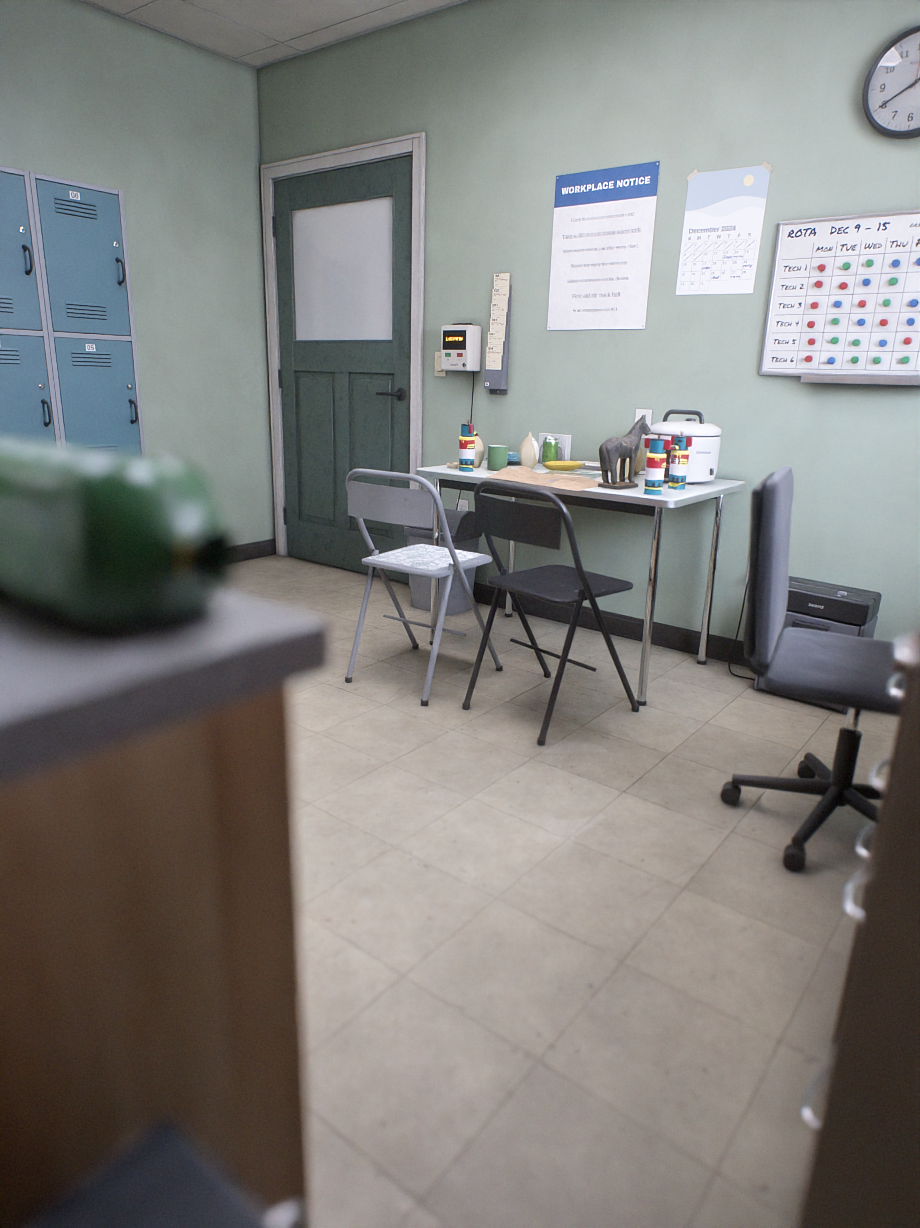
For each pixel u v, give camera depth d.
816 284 2.727
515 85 3.284
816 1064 1.331
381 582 4.322
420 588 3.809
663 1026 1.400
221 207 4.158
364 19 3.540
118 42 3.595
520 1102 1.246
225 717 0.559
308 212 4.172
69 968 0.500
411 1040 1.356
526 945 1.590
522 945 1.590
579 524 3.542
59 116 3.465
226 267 4.251
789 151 2.718
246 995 0.632
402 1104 1.236
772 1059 1.338
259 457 4.671
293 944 0.664
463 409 3.801
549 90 3.198
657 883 1.799
